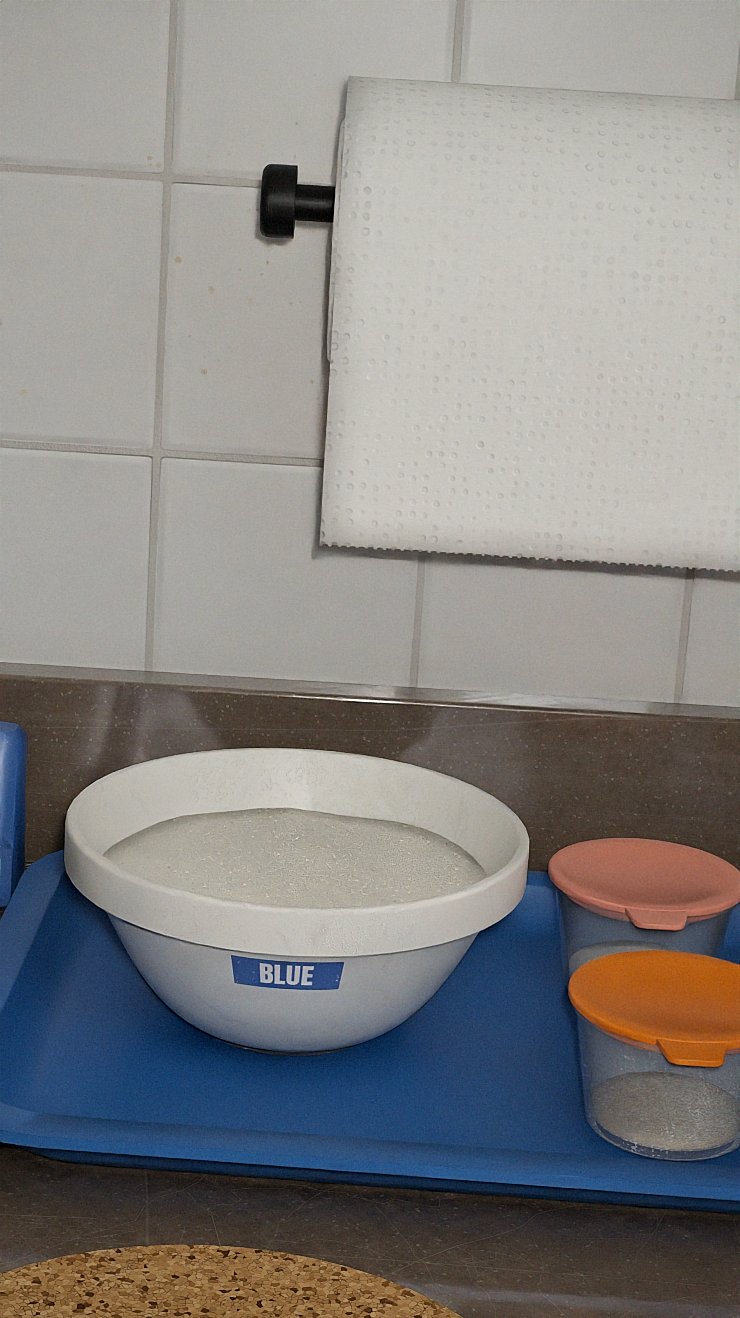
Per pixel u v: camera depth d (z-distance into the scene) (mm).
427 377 850
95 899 819
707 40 943
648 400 852
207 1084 827
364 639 1011
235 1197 766
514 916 970
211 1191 768
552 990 917
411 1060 854
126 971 910
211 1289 695
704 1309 720
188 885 851
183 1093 820
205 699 998
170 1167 773
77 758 1006
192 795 919
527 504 863
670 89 948
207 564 1003
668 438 856
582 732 1001
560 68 947
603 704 1008
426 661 1014
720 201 839
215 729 1002
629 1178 747
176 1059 843
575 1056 865
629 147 843
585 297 841
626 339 845
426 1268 732
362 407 853
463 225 837
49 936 911
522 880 843
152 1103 811
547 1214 767
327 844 894
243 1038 835
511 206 838
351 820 923
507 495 862
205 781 923
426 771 920
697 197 839
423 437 857
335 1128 802
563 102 854
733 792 1008
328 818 924
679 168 842
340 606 1008
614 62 946
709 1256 749
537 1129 810
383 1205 766
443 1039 871
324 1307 689
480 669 1015
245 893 847
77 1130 754
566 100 855
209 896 790
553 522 865
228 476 993
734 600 1005
